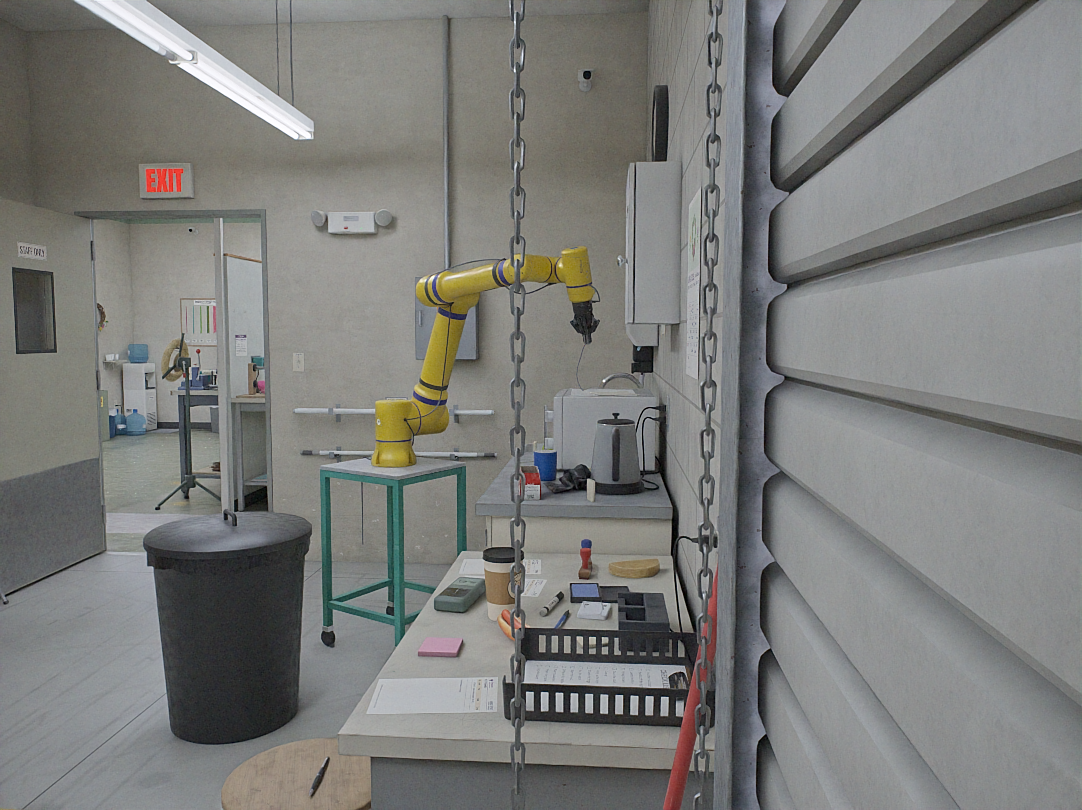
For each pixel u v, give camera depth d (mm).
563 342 4820
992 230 318
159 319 11997
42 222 4608
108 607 4181
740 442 730
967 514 302
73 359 4897
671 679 1465
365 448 4970
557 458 2898
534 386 4855
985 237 324
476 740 1275
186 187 4890
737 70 650
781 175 646
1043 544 249
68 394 4851
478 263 4826
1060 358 240
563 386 4841
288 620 2886
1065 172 244
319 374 4958
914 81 387
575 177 4740
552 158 4743
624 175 4716
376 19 4749
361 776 1649
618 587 2026
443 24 4682
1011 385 269
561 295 4800
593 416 2874
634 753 1255
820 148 536
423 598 4331
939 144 330
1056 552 242
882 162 399
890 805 380
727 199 700
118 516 6270
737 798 755
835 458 477
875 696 440
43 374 4624
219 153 4903
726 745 680
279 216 4903
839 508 470
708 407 851
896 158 379
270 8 4590
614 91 4684
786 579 654
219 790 2505
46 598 4322
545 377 4845
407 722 1330
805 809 542
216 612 2719
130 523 6039
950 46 342
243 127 4879
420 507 4971
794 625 581
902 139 372
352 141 4831
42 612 4105
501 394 4875
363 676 3342
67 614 4076
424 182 4815
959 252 331
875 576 418
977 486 294
